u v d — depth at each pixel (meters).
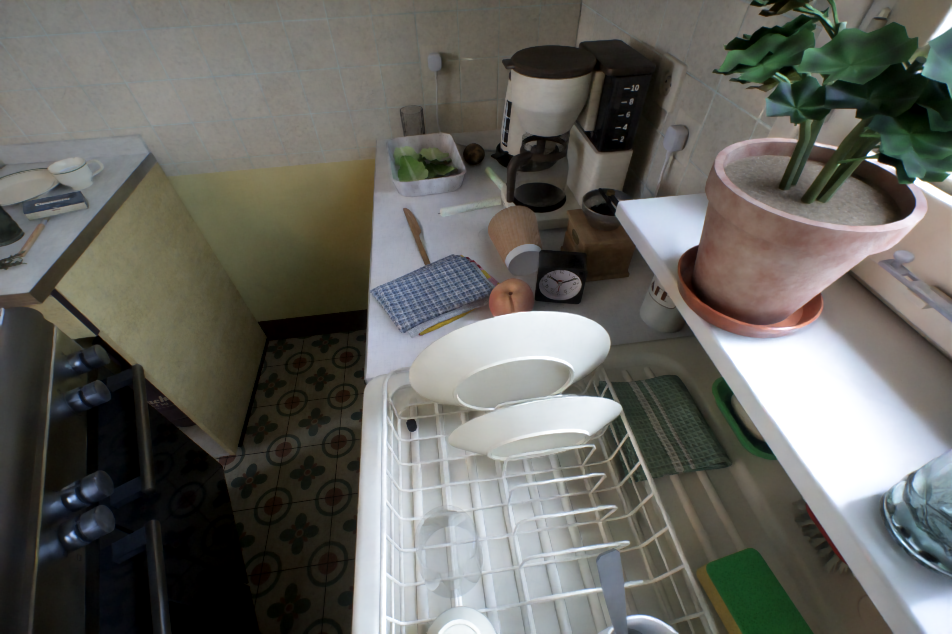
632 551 0.483
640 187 0.889
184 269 1.284
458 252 0.872
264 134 1.204
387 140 1.250
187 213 1.336
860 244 0.297
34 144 1.126
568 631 0.429
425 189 1.008
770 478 0.523
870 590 0.272
